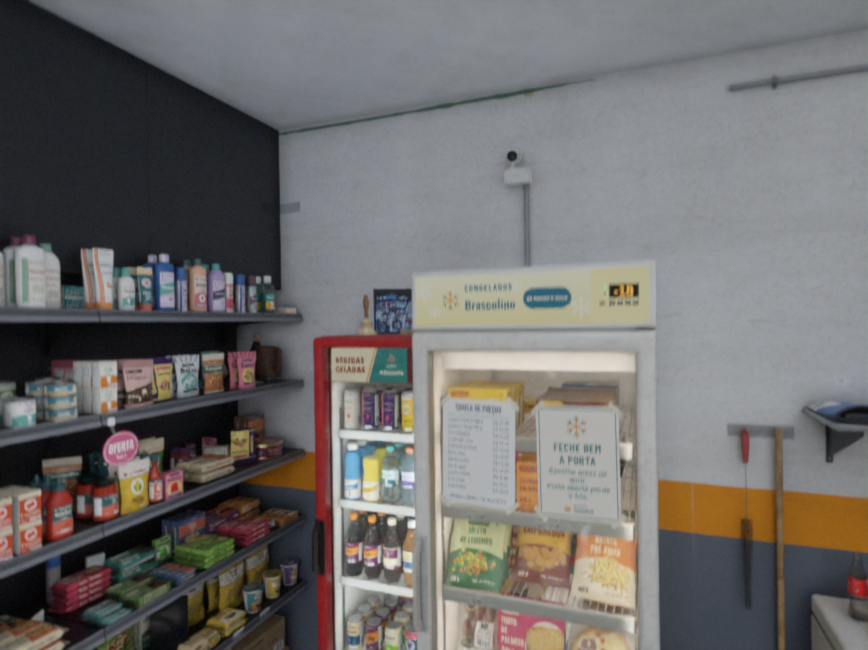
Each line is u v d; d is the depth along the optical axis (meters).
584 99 2.281
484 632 1.711
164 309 2.007
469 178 2.467
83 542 1.687
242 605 2.553
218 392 2.307
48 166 1.732
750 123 2.062
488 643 1.694
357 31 1.892
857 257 1.946
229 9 1.750
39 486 1.682
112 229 1.939
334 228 2.725
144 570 2.138
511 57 2.093
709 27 1.899
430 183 2.536
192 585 2.091
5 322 1.742
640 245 2.208
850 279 1.954
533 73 2.230
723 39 1.982
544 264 2.349
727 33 1.941
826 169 1.976
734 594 2.099
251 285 2.458
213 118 2.405
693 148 2.133
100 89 1.902
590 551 1.592
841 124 1.959
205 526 2.443
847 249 1.956
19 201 1.650
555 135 2.326
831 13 1.823
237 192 2.543
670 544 2.179
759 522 2.066
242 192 2.575
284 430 2.847
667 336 2.175
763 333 2.054
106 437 2.231
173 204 2.194
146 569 2.147
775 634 2.050
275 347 2.746
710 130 2.111
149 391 1.946
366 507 2.047
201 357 2.510
